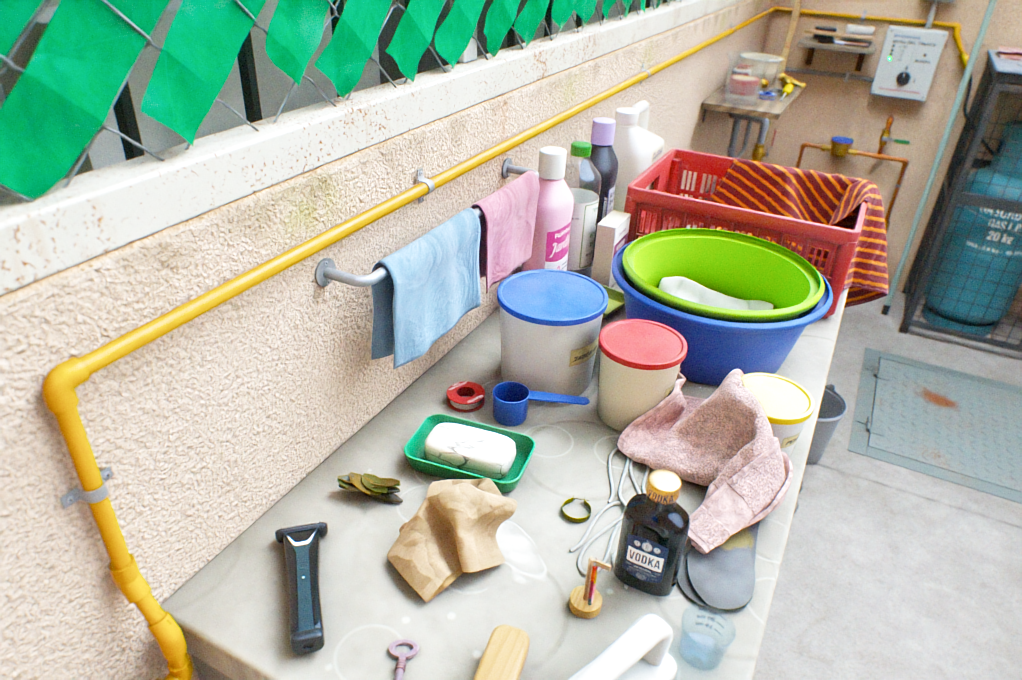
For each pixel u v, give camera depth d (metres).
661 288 1.168
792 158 3.104
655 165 1.406
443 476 0.861
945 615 1.670
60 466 0.564
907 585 1.743
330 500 0.831
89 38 0.517
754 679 1.517
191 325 0.645
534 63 1.123
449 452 0.859
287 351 0.776
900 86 2.725
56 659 0.612
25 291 0.505
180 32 0.578
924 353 2.685
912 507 1.976
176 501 0.689
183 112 0.599
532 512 0.825
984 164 2.768
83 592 0.619
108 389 0.585
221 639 0.670
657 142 1.450
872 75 2.816
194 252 0.625
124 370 0.594
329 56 0.740
